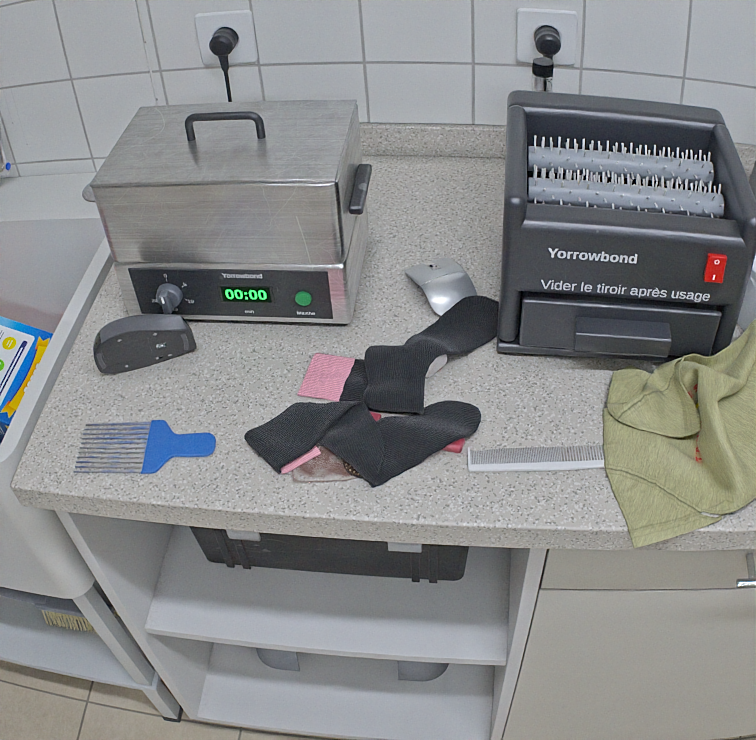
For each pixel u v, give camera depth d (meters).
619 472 0.797
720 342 0.854
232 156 0.875
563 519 0.771
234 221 0.876
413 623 1.165
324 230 0.871
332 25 1.096
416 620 1.168
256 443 0.848
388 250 1.069
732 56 1.029
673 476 0.790
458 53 1.104
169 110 0.965
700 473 0.788
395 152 1.222
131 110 1.228
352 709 1.421
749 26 0.988
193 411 0.899
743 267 0.778
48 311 1.359
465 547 1.133
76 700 1.564
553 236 0.796
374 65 1.134
